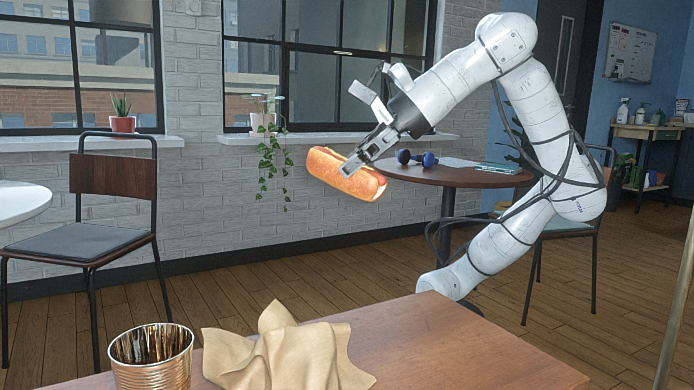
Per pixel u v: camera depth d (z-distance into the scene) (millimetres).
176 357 393
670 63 5044
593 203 742
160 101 2360
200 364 533
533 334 2035
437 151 3387
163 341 450
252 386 482
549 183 753
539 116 691
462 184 1689
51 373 1605
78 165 1854
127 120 2078
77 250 1562
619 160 4630
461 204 3650
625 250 3281
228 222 2621
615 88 4527
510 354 582
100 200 2235
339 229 3056
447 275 1054
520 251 887
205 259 2579
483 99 3536
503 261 907
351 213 3092
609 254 3179
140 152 2289
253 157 2620
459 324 656
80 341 1819
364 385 503
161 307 2139
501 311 2249
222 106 2465
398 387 507
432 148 3366
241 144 2339
